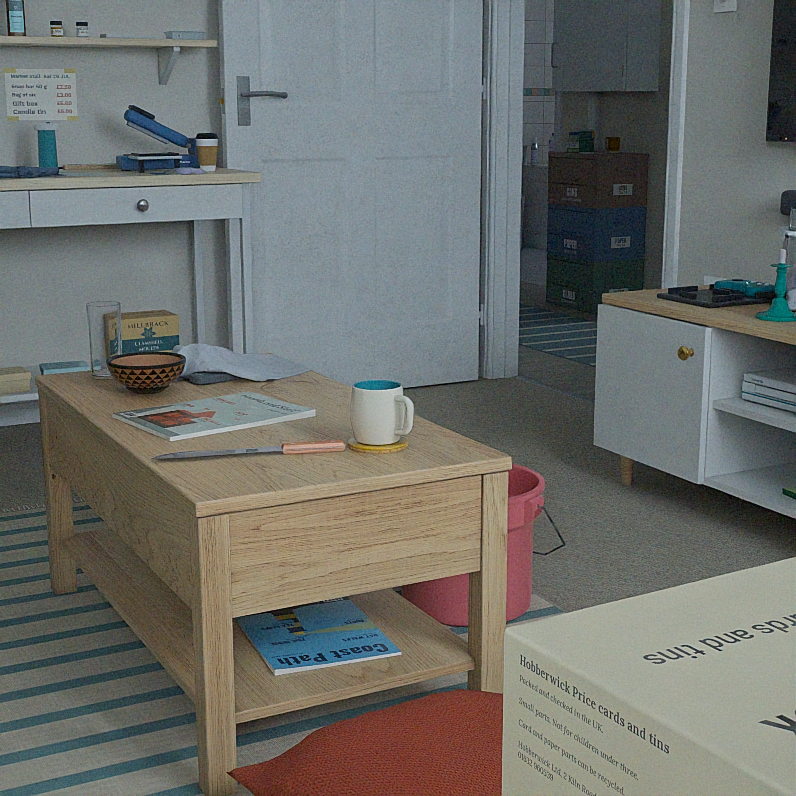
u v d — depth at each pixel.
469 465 1.980
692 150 3.675
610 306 3.322
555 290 6.450
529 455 3.731
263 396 2.393
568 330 5.739
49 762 2.000
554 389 4.572
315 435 2.143
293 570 1.887
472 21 4.410
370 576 1.950
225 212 3.765
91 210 3.586
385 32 4.273
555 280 6.441
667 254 3.793
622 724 0.491
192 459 2.001
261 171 4.169
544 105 9.186
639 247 6.238
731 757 0.444
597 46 6.114
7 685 2.264
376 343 4.483
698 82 3.624
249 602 1.864
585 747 0.513
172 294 4.269
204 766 1.892
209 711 1.862
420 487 1.959
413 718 1.785
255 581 1.862
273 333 4.305
